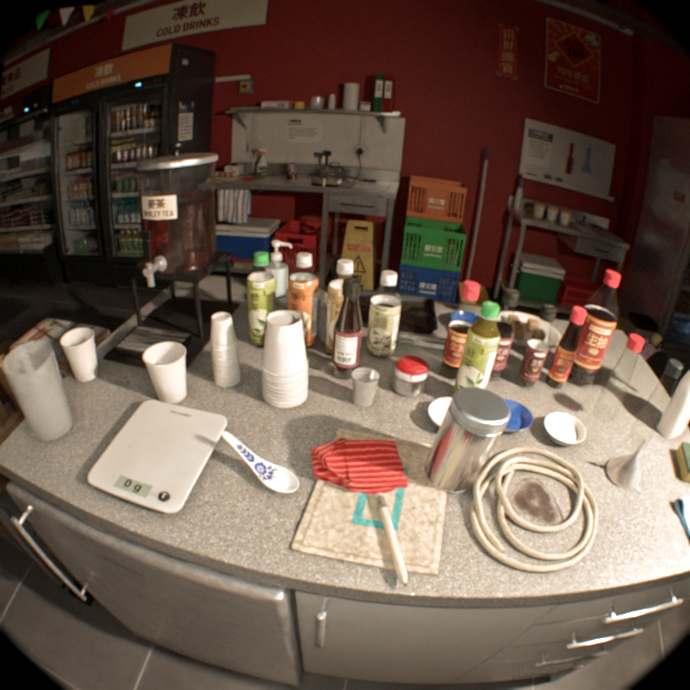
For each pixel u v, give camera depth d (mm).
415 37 2482
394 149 2996
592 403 782
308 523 516
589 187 2807
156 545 472
